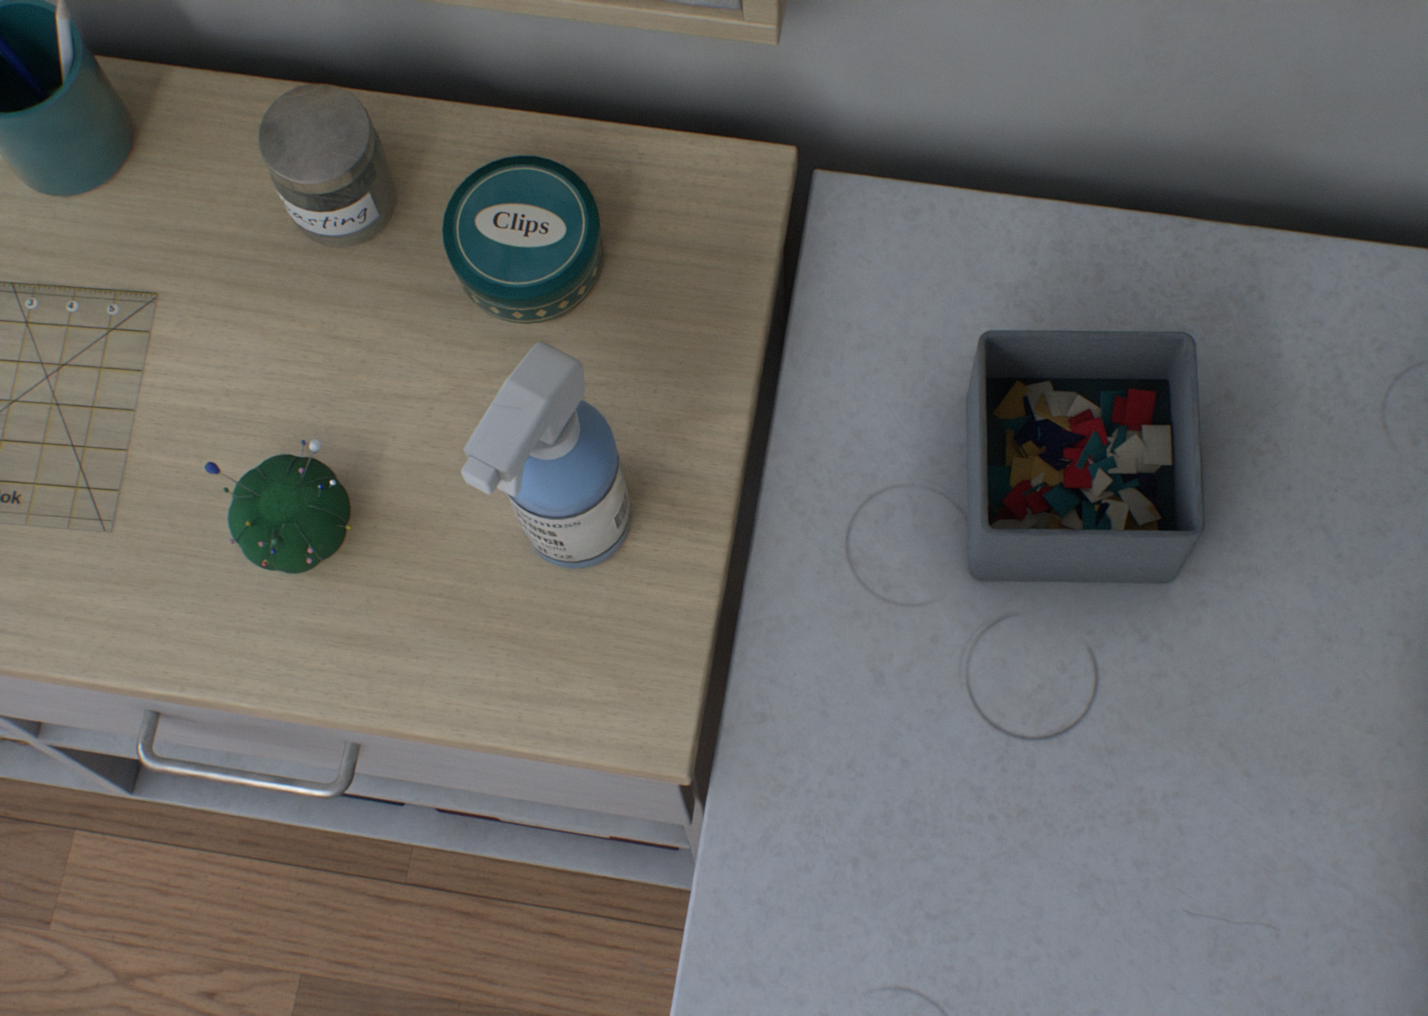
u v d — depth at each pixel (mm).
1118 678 1163
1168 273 1239
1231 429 1207
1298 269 1237
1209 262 1241
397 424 1209
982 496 1106
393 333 1227
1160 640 1169
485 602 1172
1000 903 1126
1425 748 1143
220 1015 1875
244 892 1910
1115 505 1155
